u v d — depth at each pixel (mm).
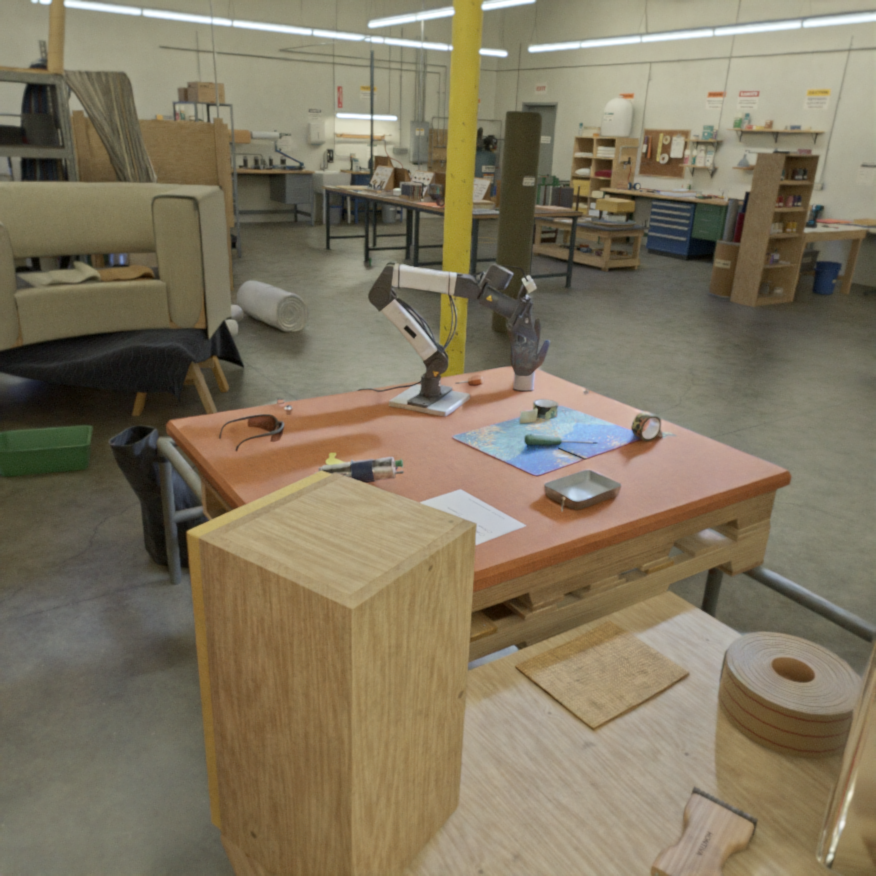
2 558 3118
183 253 4470
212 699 1005
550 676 1424
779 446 4618
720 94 11369
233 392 5121
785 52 10469
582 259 10579
